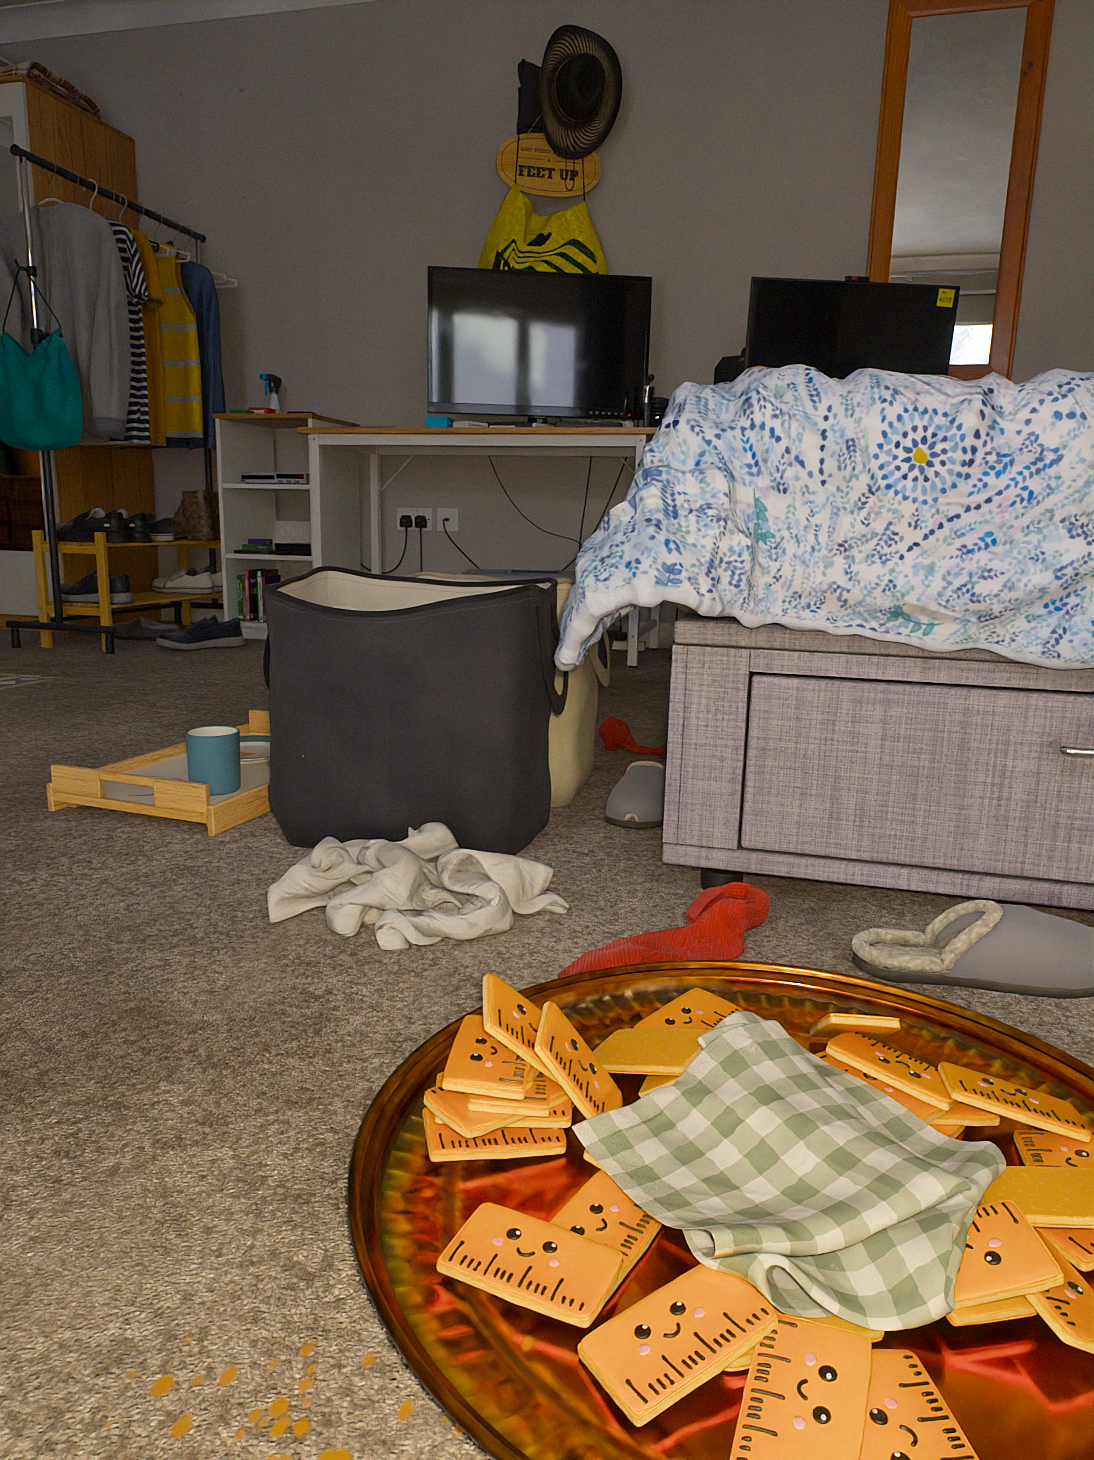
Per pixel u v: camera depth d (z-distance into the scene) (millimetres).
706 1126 694
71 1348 544
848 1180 626
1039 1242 582
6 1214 646
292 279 3739
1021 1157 727
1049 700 1044
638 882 1269
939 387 998
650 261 3401
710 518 1014
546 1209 660
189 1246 622
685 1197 633
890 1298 562
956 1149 687
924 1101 741
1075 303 3104
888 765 1100
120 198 3278
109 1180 681
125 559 3904
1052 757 1055
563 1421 502
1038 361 3161
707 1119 699
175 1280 594
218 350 3518
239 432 3602
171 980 973
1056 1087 802
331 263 3688
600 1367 525
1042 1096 764
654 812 1474
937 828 1100
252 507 3724
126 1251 616
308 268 3714
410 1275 592
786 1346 531
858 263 3238
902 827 1109
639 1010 922
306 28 3543
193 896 1187
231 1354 543
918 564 1005
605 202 3400
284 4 3537
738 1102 699
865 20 3099
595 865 1327
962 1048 864
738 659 1121
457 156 3496
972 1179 630
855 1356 522
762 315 3002
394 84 3503
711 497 1018
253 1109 766
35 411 2984
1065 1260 613
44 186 3361
